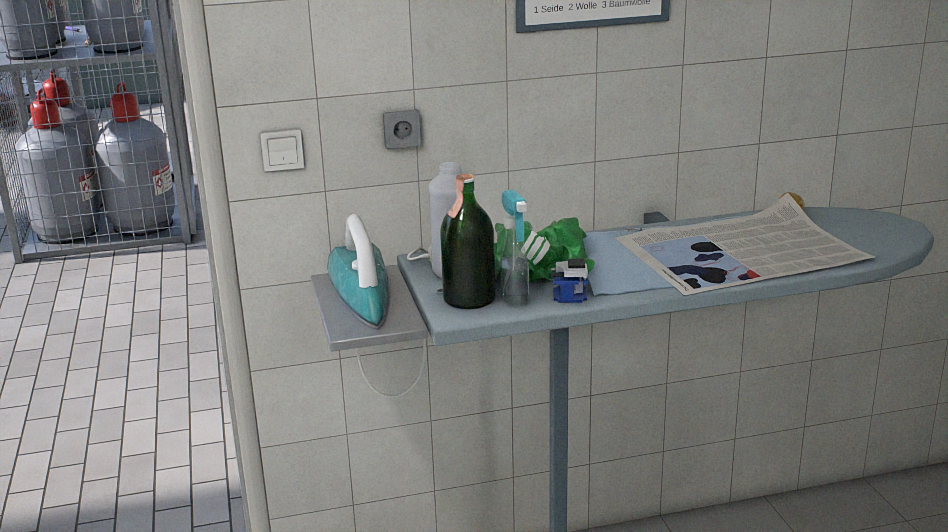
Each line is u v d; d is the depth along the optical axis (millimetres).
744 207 2529
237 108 2146
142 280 4318
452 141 2285
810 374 2774
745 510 2843
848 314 2729
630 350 2607
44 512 2922
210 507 2921
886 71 2481
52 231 4578
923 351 2839
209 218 2303
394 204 2308
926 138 2580
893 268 2094
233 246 2340
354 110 2207
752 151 2476
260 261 2283
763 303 2650
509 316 1921
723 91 2398
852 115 2504
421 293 2019
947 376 2894
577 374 2595
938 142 2593
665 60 2334
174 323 3955
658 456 2755
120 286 4271
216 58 2098
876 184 2596
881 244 2170
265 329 2347
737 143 2458
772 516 2816
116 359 3712
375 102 2211
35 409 3421
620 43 2293
